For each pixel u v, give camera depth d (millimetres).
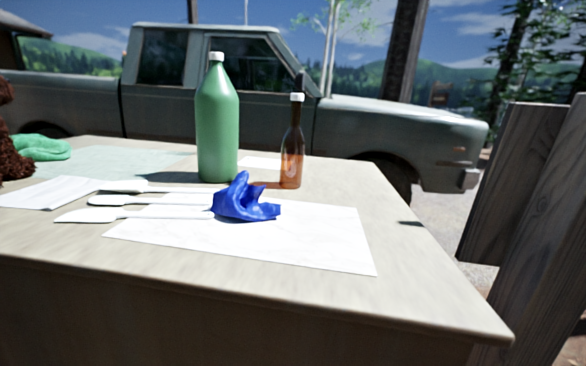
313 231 448
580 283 433
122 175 664
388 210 563
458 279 352
